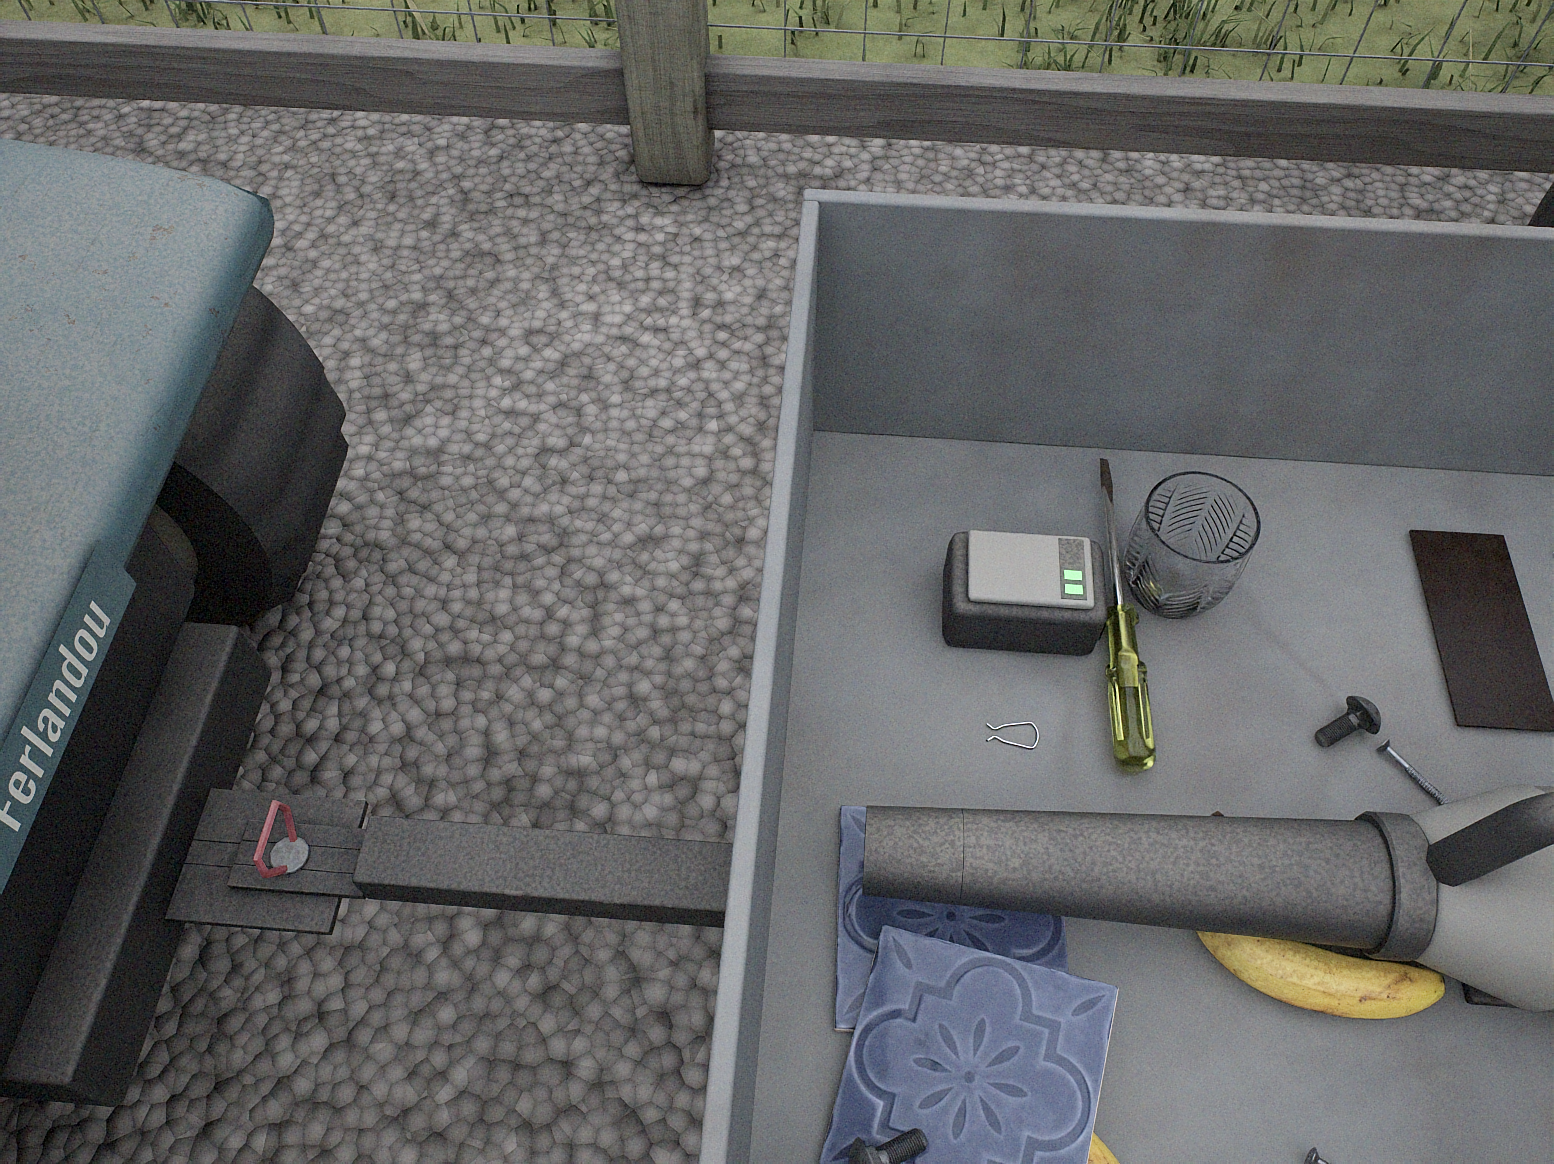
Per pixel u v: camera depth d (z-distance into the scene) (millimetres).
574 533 1364
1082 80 1535
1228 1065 765
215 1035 1075
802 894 825
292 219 1642
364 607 1313
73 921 827
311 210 1652
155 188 877
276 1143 1028
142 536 882
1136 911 741
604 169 1696
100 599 735
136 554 876
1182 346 922
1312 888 724
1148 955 802
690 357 1506
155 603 905
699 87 1541
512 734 1231
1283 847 735
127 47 1587
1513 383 926
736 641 1289
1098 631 886
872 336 940
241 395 1044
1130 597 951
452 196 1666
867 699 904
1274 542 979
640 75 1525
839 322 931
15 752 668
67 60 1612
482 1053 1066
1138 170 1693
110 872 846
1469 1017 780
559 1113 1040
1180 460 1024
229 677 942
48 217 842
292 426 1086
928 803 860
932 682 912
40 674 684
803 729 892
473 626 1300
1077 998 744
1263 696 904
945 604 911
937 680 913
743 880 577
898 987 769
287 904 876
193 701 917
